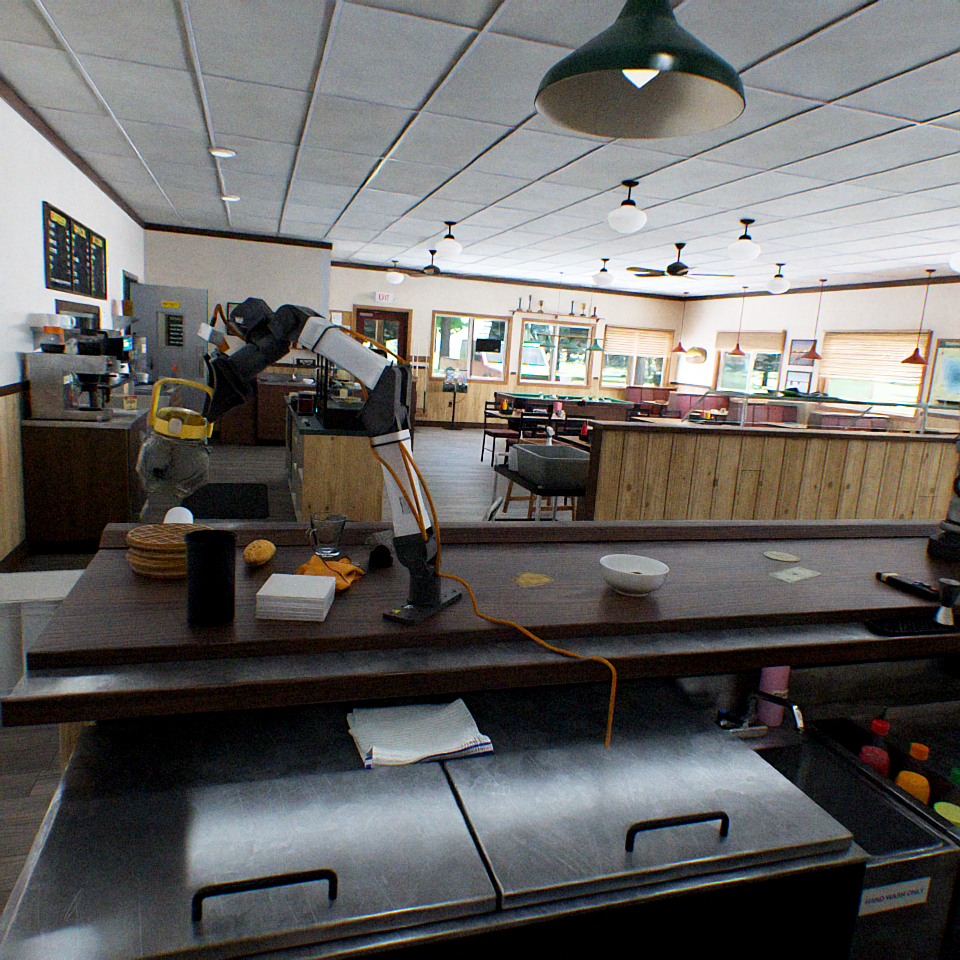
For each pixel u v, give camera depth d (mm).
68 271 5736
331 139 4977
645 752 1304
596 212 6855
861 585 1768
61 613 1259
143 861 953
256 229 9630
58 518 4847
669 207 6398
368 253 11422
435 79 3709
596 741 1383
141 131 5122
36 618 3007
